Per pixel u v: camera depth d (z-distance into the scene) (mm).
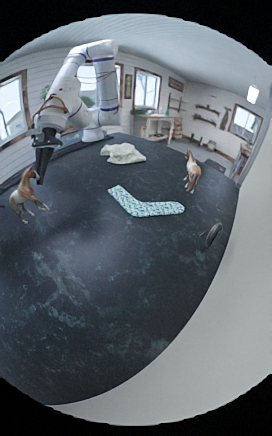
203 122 3060
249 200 376
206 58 516
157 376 106
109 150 734
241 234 312
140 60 1124
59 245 364
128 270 335
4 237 349
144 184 574
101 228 415
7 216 418
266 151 300
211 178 676
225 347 77
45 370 96
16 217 419
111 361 171
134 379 125
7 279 254
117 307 270
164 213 461
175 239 403
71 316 239
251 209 319
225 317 138
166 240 400
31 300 239
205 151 3293
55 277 300
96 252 362
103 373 141
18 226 391
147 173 636
